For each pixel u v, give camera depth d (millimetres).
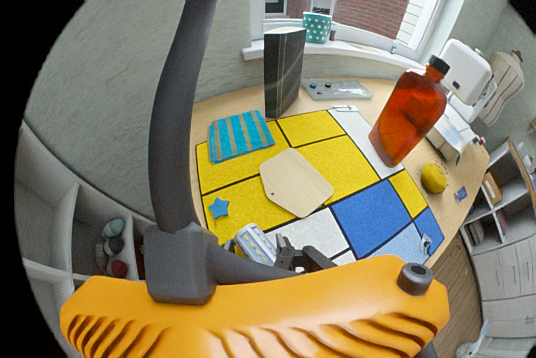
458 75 173
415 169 287
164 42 163
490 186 629
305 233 209
